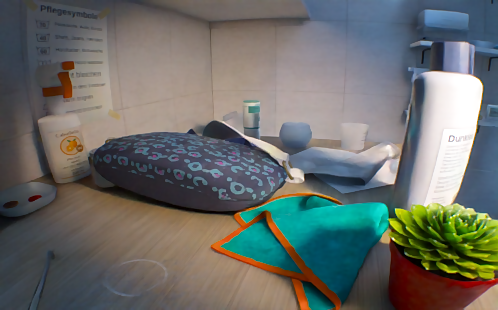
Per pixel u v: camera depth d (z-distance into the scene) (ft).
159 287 0.717
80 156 1.451
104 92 1.966
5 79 1.196
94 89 1.862
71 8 1.468
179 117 3.127
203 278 0.764
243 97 3.821
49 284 0.678
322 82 3.512
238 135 1.364
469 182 3.603
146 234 0.980
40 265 0.755
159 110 2.731
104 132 2.044
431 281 0.486
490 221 0.582
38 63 1.371
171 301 0.667
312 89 3.579
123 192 1.326
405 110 3.341
